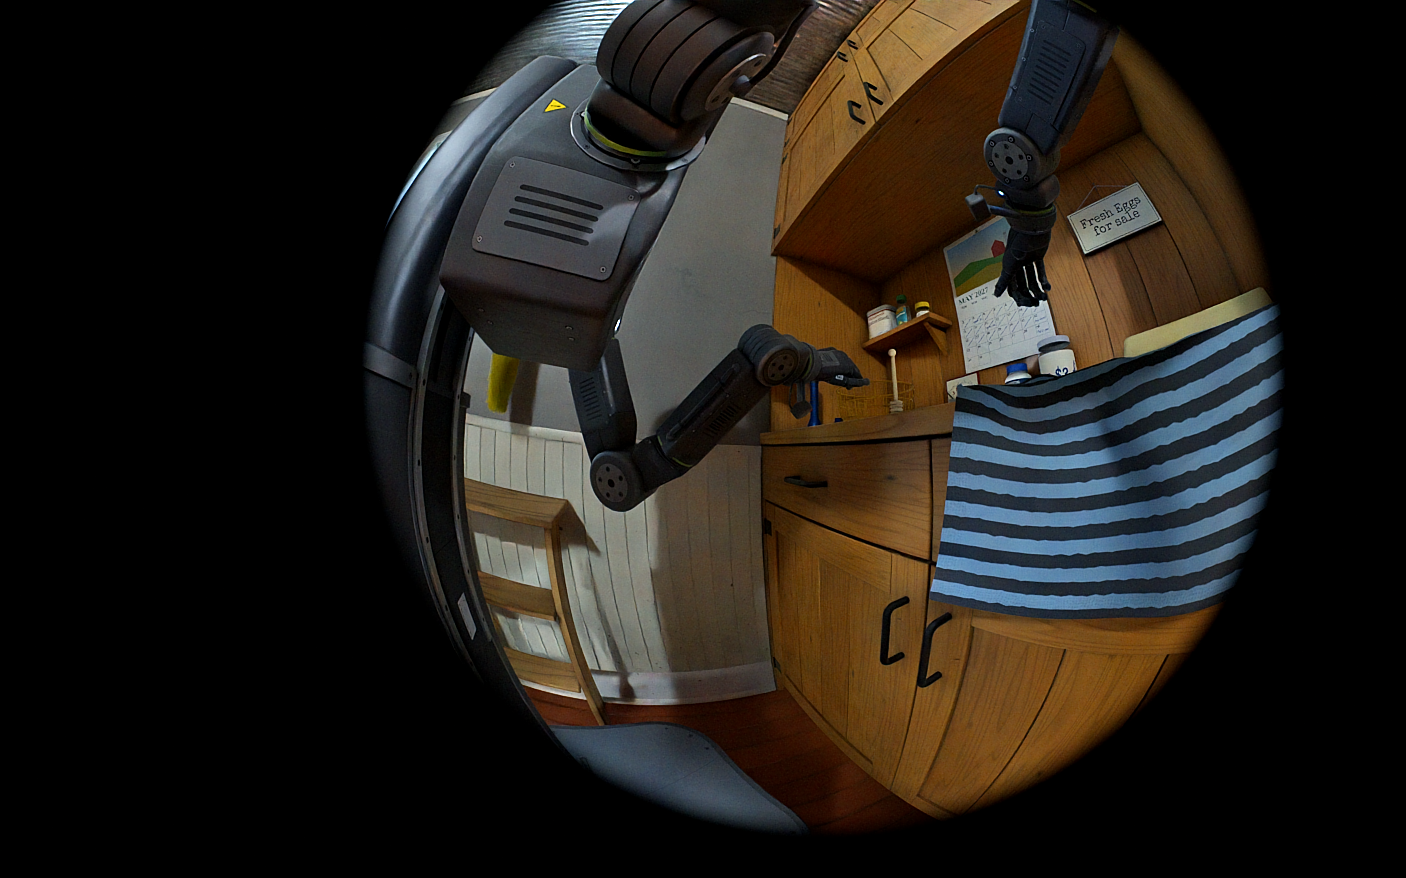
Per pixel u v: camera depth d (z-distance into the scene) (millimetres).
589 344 199
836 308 1038
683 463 364
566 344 193
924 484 318
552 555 372
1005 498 181
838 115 662
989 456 195
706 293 828
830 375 479
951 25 260
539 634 314
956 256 832
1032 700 114
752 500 768
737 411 391
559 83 83
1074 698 79
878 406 1038
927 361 922
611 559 529
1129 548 100
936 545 285
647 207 159
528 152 85
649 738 169
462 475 131
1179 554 58
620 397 374
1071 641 119
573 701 234
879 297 1167
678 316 771
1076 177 456
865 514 400
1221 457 52
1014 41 204
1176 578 51
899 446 363
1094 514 136
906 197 702
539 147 90
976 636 209
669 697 429
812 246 931
